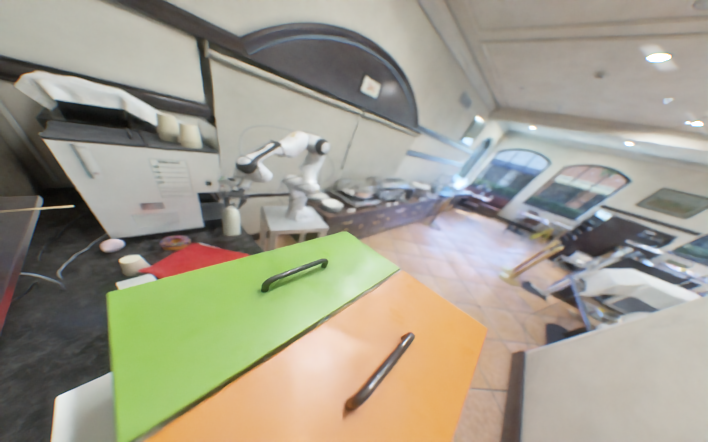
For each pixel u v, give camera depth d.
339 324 0.238
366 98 1.870
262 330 0.209
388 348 0.227
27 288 0.593
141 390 0.147
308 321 0.231
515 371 1.563
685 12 1.184
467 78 2.717
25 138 0.887
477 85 2.976
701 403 0.737
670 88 1.908
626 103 2.412
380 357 0.215
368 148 2.415
